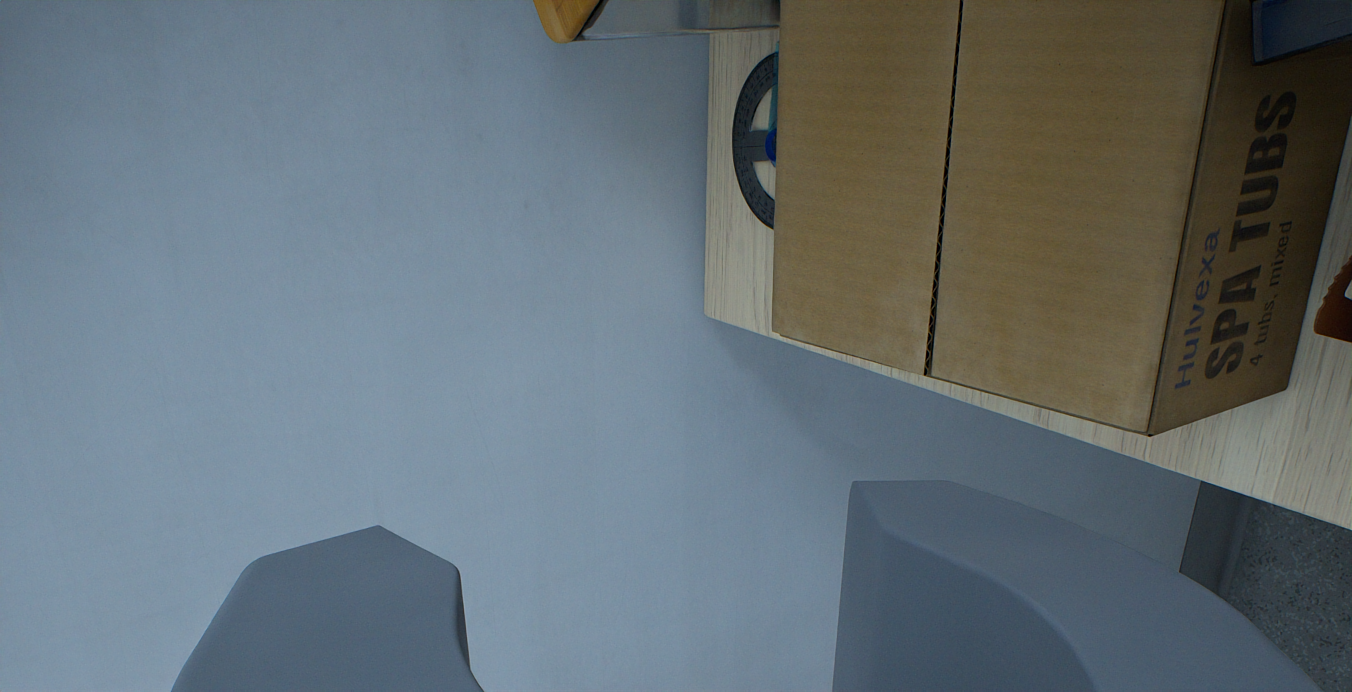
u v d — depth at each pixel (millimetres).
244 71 637
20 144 592
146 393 675
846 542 151
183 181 642
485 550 853
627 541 927
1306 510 547
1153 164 445
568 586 911
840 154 565
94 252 631
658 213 822
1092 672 92
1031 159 485
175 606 736
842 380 991
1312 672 1468
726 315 832
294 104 658
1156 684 90
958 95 503
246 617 112
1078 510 1276
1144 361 473
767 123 745
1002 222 505
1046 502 1235
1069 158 472
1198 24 418
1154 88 437
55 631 700
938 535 120
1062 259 488
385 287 731
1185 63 425
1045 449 1196
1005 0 473
